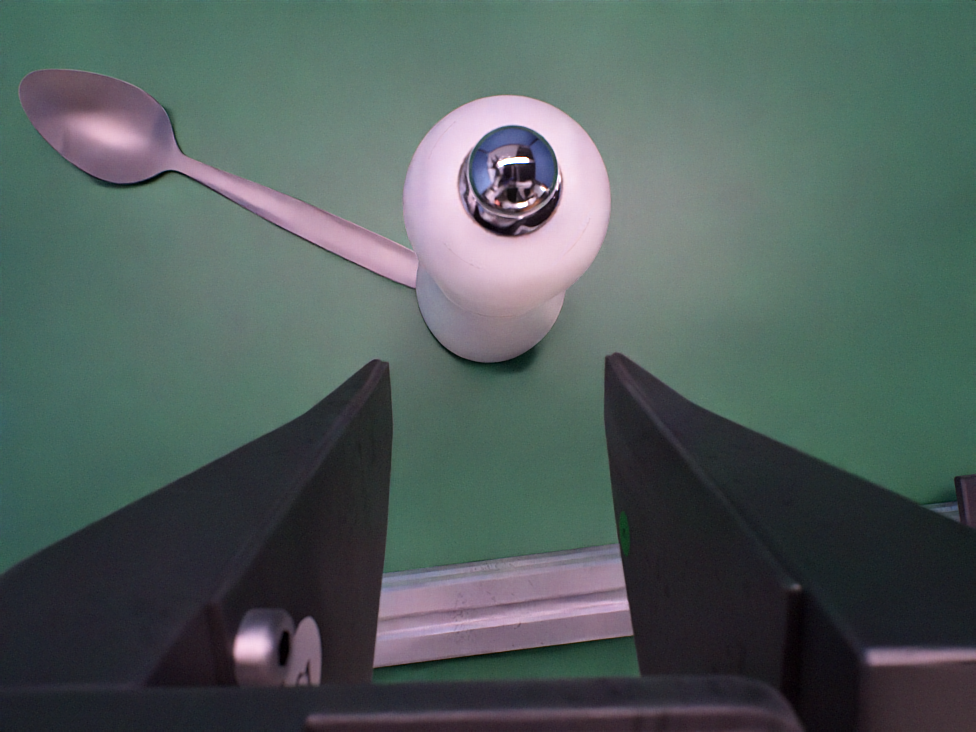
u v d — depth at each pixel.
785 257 0.328
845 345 0.326
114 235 0.332
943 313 0.326
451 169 0.148
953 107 0.329
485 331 0.246
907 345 0.326
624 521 0.108
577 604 0.299
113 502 0.329
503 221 0.148
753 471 0.074
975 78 0.329
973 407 0.324
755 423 0.325
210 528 0.066
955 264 0.326
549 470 0.326
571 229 0.149
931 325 0.326
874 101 0.329
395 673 0.324
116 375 0.330
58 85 0.317
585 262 0.157
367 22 0.334
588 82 0.331
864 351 0.326
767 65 0.330
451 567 0.318
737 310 0.327
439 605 0.295
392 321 0.329
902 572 0.056
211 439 0.329
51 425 0.330
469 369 0.328
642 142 0.330
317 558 0.080
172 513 0.069
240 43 0.334
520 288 0.154
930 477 0.324
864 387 0.325
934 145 0.328
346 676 0.091
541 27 0.333
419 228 0.153
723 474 0.074
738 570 0.065
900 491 0.324
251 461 0.081
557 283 0.156
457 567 0.317
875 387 0.325
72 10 0.336
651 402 0.096
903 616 0.051
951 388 0.325
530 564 0.305
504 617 0.299
